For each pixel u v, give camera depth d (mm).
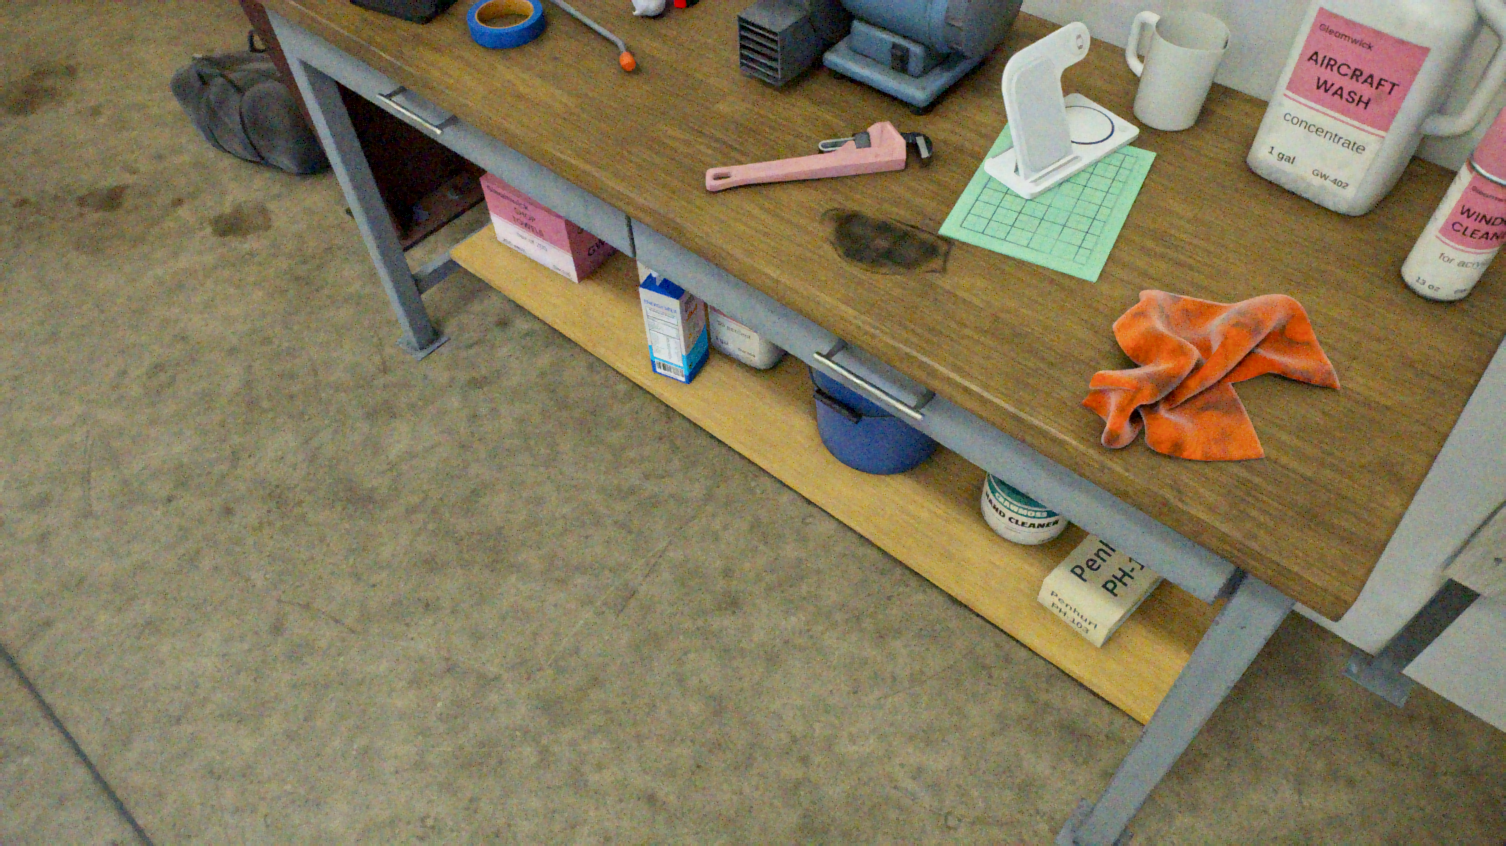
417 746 1751
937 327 1057
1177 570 1033
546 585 1939
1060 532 1736
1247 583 992
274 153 2672
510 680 1821
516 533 2014
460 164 2689
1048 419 977
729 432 1910
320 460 2144
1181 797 1653
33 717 1809
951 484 1820
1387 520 895
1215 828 1621
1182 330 1027
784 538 1985
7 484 2134
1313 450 944
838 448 1825
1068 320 1057
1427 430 953
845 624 1866
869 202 1185
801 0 1260
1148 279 1090
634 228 1332
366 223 2039
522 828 1659
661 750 1732
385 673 1838
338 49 1599
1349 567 867
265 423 2213
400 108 1488
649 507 2041
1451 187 996
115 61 3136
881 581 1919
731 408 1946
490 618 1899
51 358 2357
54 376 2322
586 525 2020
